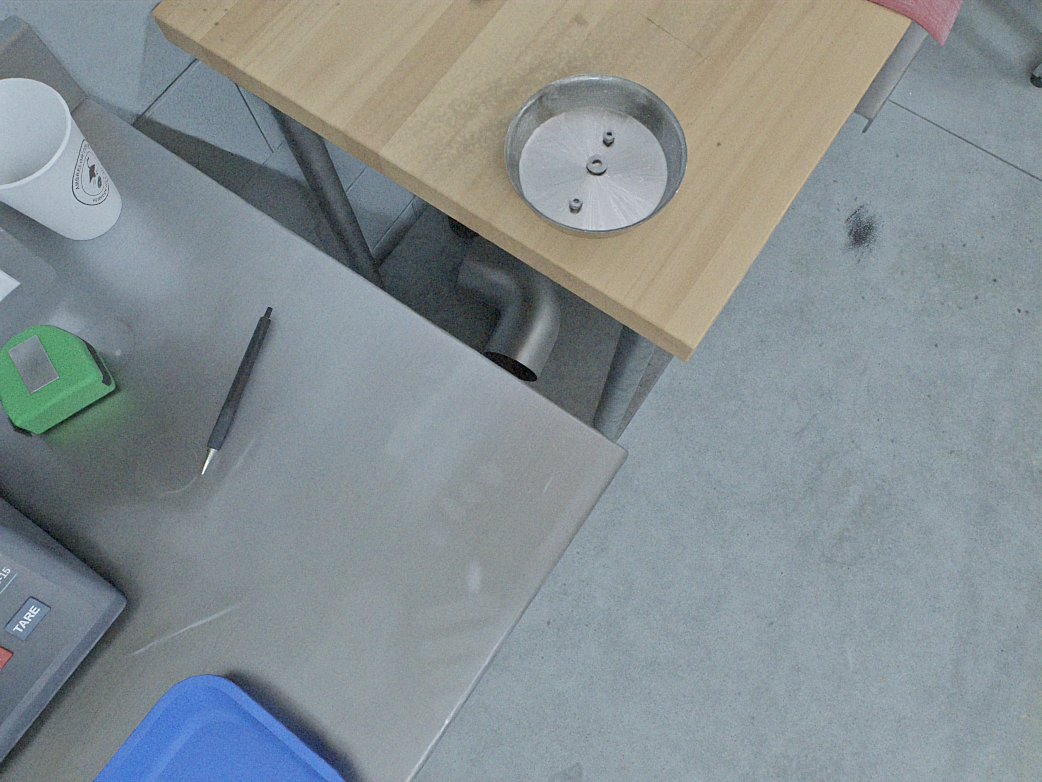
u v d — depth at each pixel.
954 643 1.420
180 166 0.684
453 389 0.624
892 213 1.672
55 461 0.608
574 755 1.370
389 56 0.716
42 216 0.609
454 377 0.626
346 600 0.577
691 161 0.682
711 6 0.730
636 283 0.649
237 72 0.725
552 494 0.599
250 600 0.577
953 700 1.393
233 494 0.600
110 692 0.560
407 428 0.615
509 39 0.720
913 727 1.380
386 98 0.703
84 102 0.703
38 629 0.534
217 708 0.550
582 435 0.612
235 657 0.566
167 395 0.623
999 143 1.721
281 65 0.713
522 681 1.405
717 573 1.458
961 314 1.605
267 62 0.714
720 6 0.730
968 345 1.585
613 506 1.495
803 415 1.545
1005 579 1.452
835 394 1.557
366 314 0.642
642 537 1.478
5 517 0.544
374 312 0.643
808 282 1.627
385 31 0.724
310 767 0.522
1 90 0.585
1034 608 1.437
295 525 0.593
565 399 1.328
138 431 0.615
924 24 0.725
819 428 1.537
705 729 1.381
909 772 1.359
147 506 0.598
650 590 1.450
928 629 1.427
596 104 0.682
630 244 0.660
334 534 0.591
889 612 1.436
